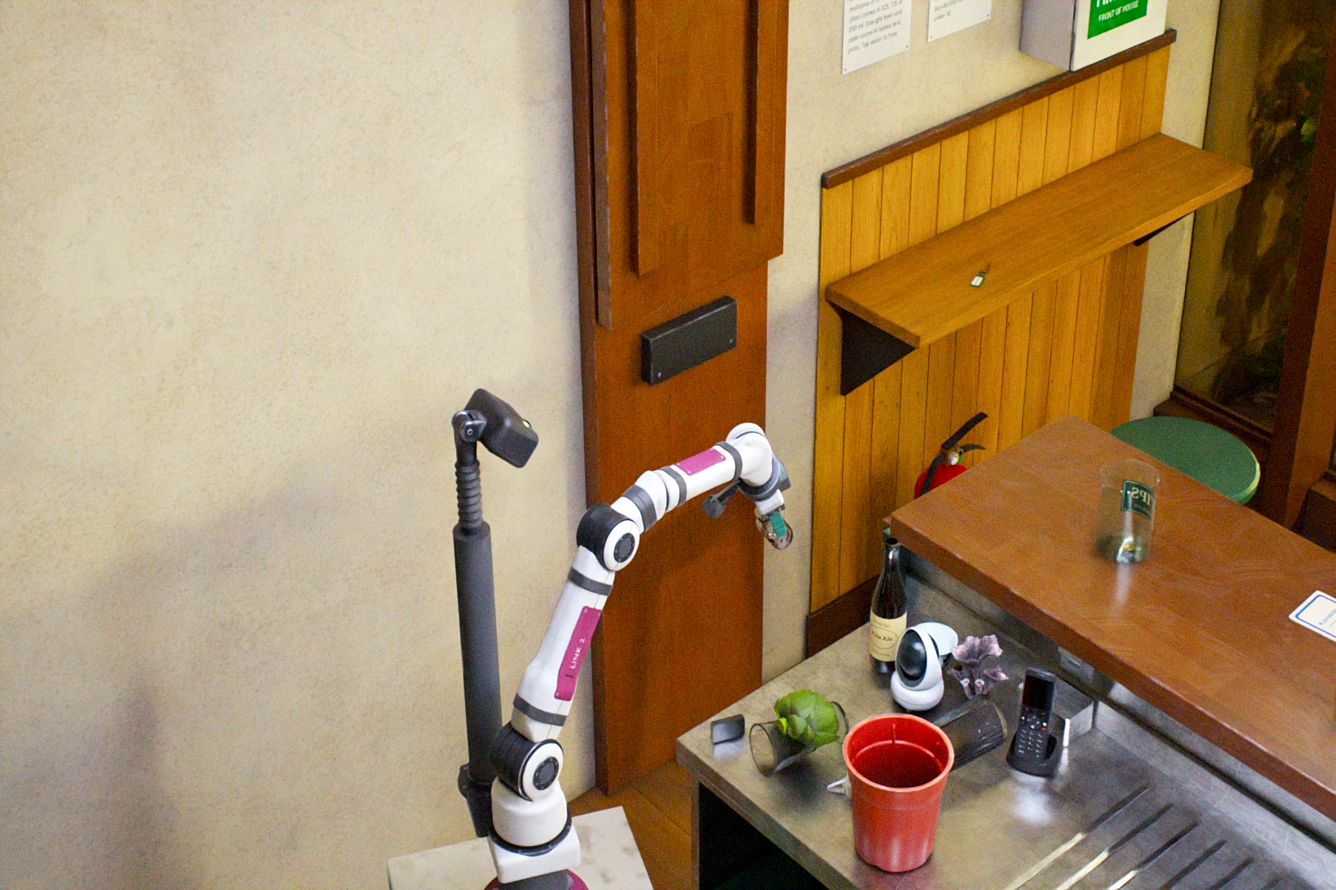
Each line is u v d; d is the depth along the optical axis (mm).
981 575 3240
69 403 3251
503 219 3737
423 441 3796
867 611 4958
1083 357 5232
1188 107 5166
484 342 3812
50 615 3369
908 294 4387
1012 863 2956
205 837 3775
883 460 4797
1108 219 4686
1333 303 4968
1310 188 4831
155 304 3295
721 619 4520
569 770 4425
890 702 3266
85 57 3058
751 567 4528
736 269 4068
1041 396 5163
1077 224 4665
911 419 4815
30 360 3176
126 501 3391
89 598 3410
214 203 3303
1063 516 3362
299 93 3339
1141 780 3104
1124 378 5406
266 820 3865
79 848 3583
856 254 4457
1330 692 2973
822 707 3096
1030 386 5112
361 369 3634
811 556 4745
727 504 4392
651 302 3935
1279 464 5164
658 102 3754
